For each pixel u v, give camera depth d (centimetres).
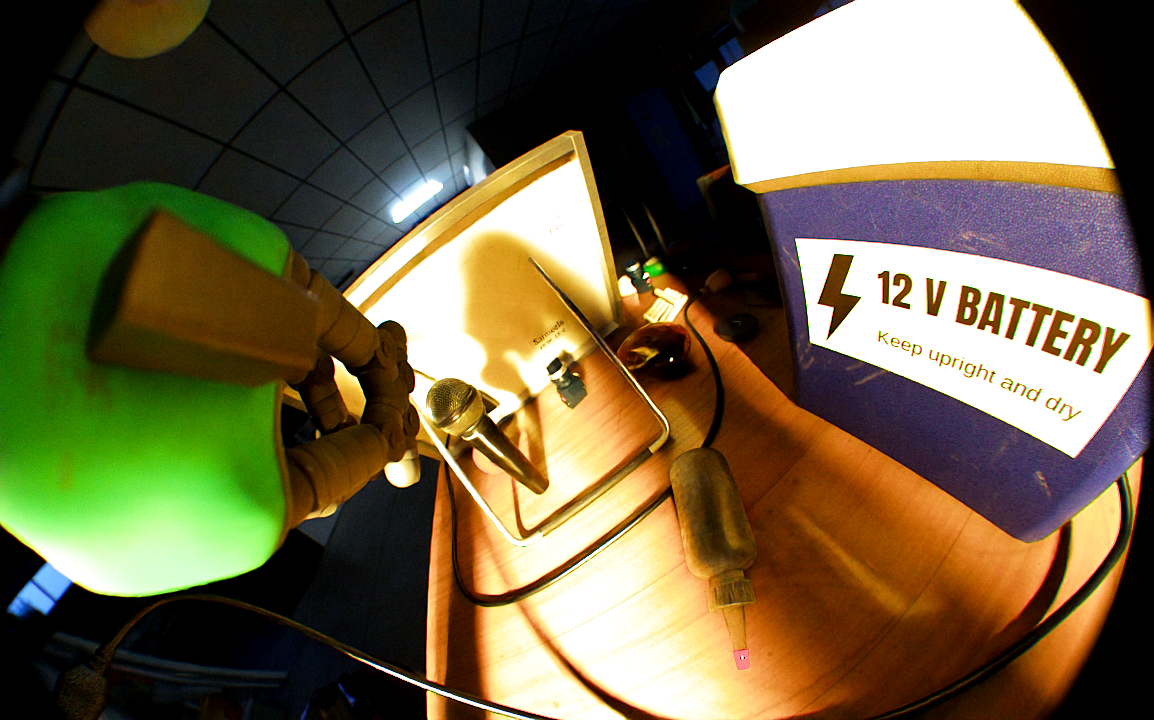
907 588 7.2
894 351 9.2
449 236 24.6
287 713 83.8
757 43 159.4
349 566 193.7
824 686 6.8
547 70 292.9
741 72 7.4
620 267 366.9
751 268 29.7
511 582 24.3
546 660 16.6
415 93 200.5
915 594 6.6
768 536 15.2
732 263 44.8
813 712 6.2
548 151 21.7
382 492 270.5
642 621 15.9
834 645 8.1
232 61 49.2
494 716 14.1
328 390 10.7
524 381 48.3
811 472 16.1
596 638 16.5
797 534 14.0
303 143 156.0
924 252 5.6
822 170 7.4
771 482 17.7
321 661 116.2
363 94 155.6
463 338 34.6
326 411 10.6
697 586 15.7
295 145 150.4
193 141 67.8
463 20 134.4
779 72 6.0
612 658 14.7
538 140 378.1
